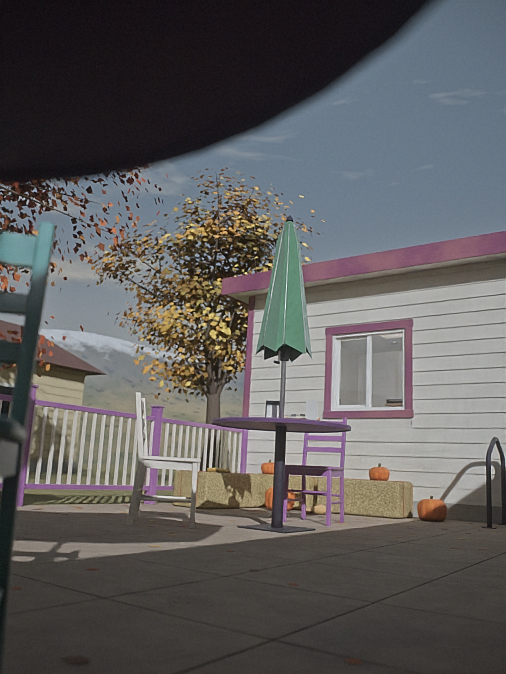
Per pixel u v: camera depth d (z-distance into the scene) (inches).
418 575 98.21
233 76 19.06
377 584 88.60
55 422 205.06
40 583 76.25
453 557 122.30
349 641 57.56
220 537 138.60
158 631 57.67
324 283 284.70
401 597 79.74
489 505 201.30
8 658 46.93
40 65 18.90
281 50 17.73
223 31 17.06
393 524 199.02
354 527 181.49
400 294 263.71
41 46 18.00
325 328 281.20
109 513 184.98
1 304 45.42
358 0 15.62
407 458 246.89
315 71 18.61
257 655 51.83
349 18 16.29
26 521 147.68
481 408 233.71
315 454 271.64
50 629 55.93
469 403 236.92
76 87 19.99
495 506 223.50
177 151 23.60
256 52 17.88
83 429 214.85
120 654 49.94
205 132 22.41
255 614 66.70
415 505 240.91
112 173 25.26
